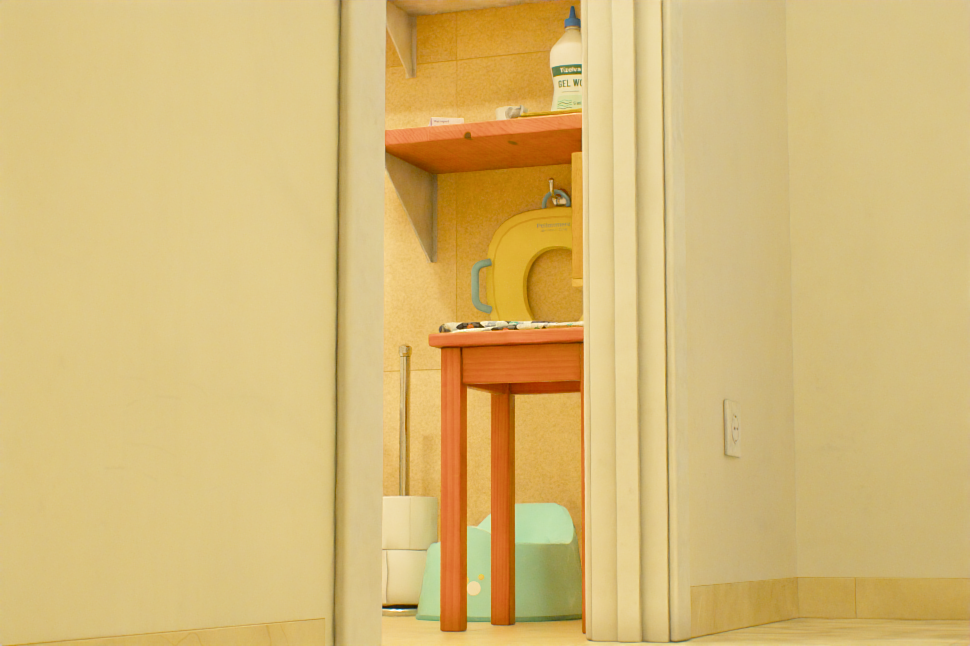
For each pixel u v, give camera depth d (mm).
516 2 3462
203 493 1279
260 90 1385
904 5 3215
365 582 1489
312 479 1438
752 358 2917
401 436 3334
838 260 3206
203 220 1295
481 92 3490
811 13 3274
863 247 3193
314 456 1443
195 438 1272
